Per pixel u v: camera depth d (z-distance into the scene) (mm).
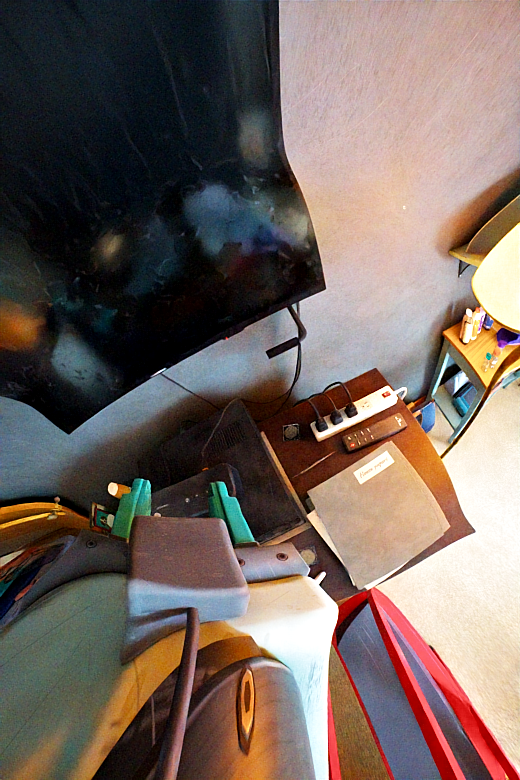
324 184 392
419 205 440
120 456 965
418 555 349
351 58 273
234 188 306
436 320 889
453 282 724
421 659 663
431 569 836
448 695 638
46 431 681
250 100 209
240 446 618
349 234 524
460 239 551
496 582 765
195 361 709
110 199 231
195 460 641
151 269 387
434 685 614
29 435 651
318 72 267
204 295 473
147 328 486
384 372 1069
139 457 1012
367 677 631
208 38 189
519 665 702
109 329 447
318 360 869
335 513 485
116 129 199
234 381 825
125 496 113
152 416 833
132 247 333
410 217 474
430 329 926
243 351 737
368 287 675
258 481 545
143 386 716
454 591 775
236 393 875
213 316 522
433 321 889
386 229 519
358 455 568
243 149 235
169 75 191
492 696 692
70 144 200
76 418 607
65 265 272
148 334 498
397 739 595
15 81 187
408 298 750
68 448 811
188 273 422
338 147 317
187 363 706
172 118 201
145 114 197
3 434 606
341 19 259
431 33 294
